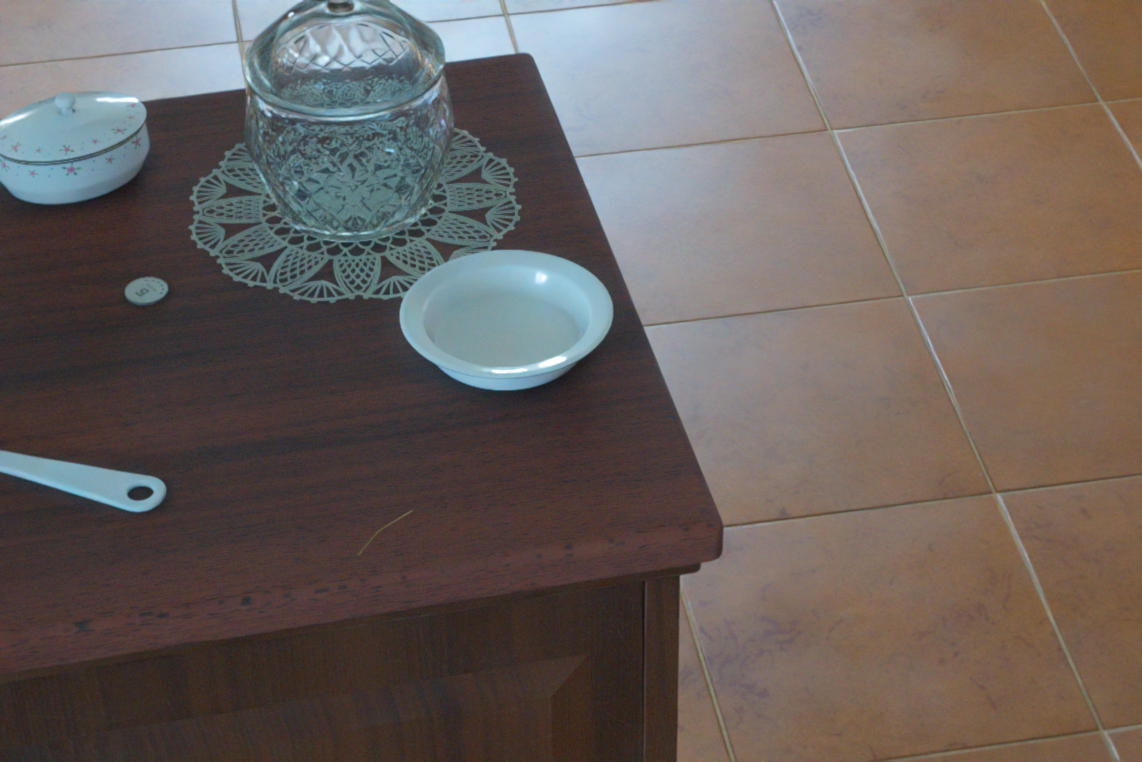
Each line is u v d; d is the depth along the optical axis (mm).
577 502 1437
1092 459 2780
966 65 3368
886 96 3315
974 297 2997
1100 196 3145
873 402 2857
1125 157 3206
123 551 1412
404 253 1613
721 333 2952
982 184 3167
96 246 1623
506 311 1556
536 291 1563
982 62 3373
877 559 2668
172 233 1633
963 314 2973
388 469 1460
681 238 3090
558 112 3297
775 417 2840
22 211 1653
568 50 3407
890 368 2901
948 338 2940
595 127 3270
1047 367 2899
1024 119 3272
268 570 1399
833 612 2610
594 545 1414
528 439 1478
